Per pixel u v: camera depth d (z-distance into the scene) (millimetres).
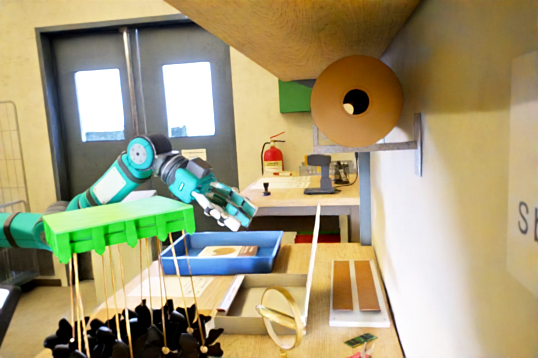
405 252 807
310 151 3366
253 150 3431
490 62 333
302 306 1084
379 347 878
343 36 758
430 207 571
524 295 284
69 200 3863
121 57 3622
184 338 791
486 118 345
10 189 3803
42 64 3581
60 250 663
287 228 2050
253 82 3349
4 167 3779
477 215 376
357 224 1889
